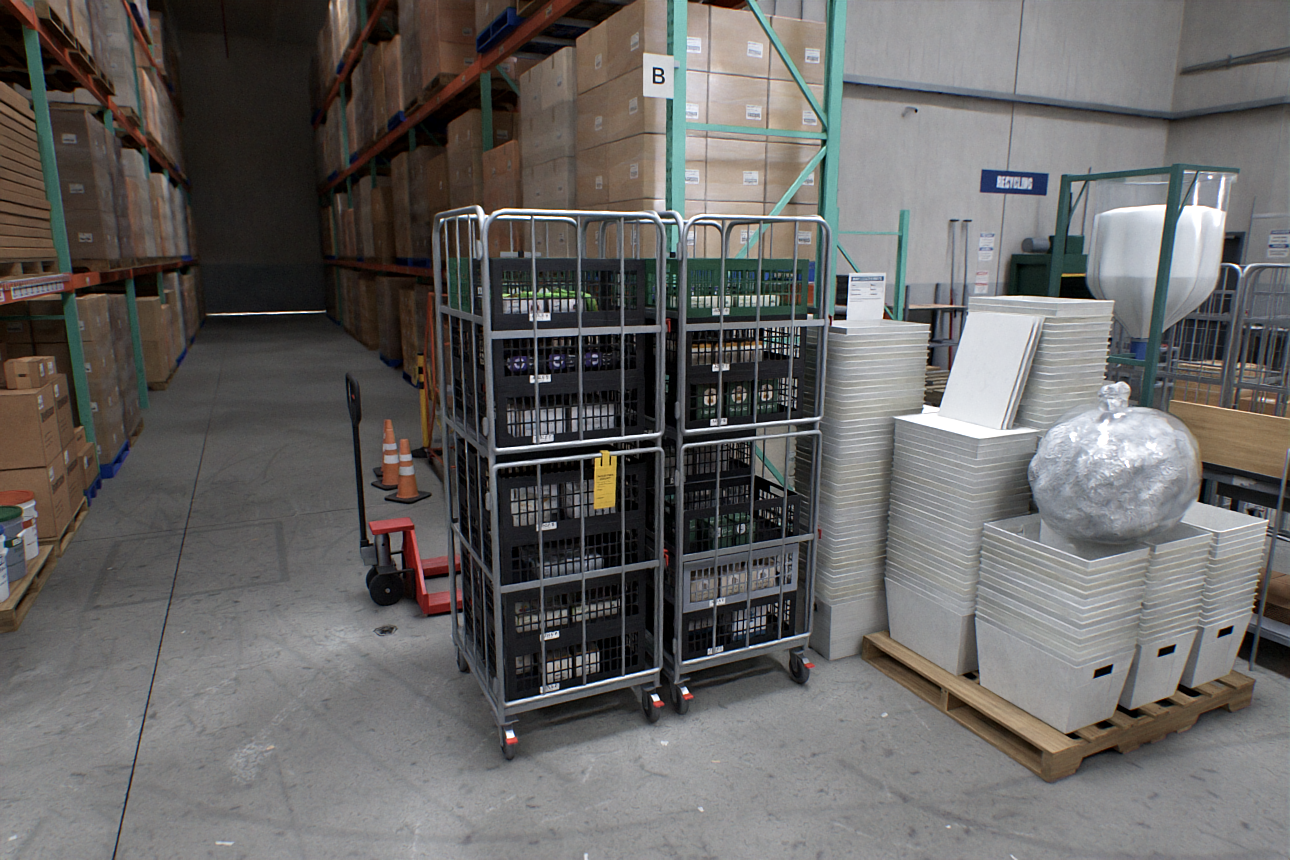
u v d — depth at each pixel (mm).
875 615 3861
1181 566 3101
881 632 3839
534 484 2934
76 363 6455
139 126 11374
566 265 2840
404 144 13158
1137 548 3021
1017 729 3058
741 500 3779
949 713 3356
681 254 2945
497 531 2841
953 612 3379
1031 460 3337
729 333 3666
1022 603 3115
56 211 6215
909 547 3582
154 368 11157
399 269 12274
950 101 9830
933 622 3504
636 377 3037
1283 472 3547
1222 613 3291
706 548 3423
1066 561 2923
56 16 6449
